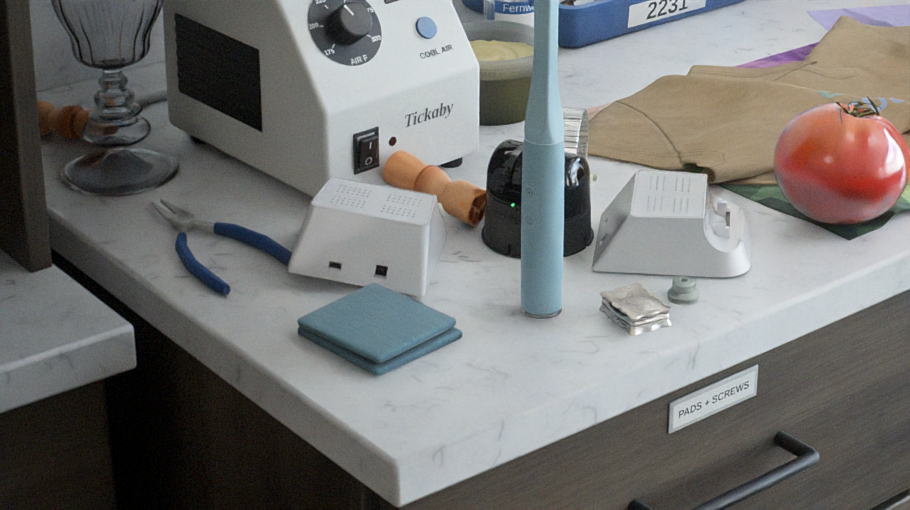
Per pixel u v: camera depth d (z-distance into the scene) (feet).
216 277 3.943
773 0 5.802
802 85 5.064
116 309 4.139
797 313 4.069
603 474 3.901
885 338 4.437
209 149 4.608
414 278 3.978
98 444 3.905
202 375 3.906
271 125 4.354
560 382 3.693
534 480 3.765
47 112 4.600
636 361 3.782
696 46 5.410
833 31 5.438
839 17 5.543
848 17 5.535
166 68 4.600
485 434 3.536
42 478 3.832
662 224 4.093
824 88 5.081
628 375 3.760
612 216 4.245
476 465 3.544
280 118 4.323
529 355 3.782
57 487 3.864
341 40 4.279
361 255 3.981
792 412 4.277
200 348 3.854
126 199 4.330
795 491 4.379
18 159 3.879
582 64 5.241
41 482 3.833
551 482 3.801
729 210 4.261
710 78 5.034
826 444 4.405
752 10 5.710
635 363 3.776
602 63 5.255
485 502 3.688
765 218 4.408
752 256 4.228
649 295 3.958
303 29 4.239
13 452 3.766
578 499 3.872
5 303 3.851
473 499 3.663
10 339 3.719
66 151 4.554
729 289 4.080
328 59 4.255
